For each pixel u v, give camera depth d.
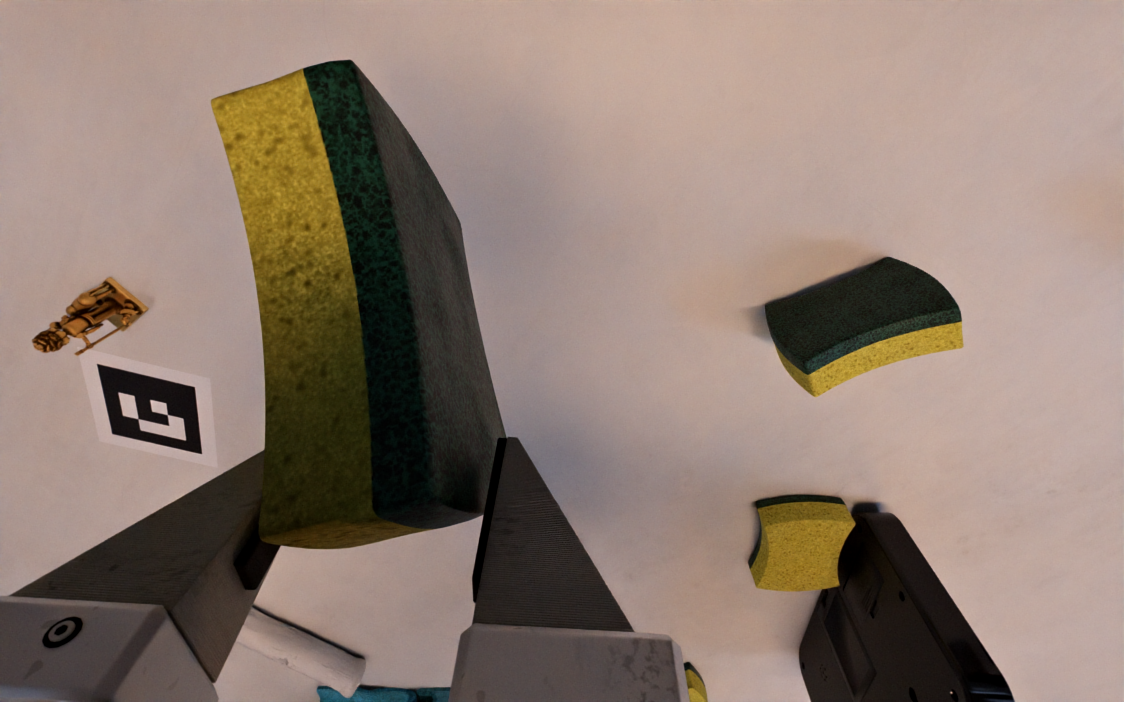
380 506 0.074
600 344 0.361
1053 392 0.365
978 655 0.315
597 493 0.435
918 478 0.411
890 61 0.268
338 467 0.078
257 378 0.389
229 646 0.080
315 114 0.091
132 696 0.060
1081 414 0.373
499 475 0.097
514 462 0.099
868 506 0.429
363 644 0.567
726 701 0.594
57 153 0.311
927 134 0.284
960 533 0.440
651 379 0.374
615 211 0.314
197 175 0.314
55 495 0.466
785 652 0.540
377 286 0.088
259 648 0.521
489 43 0.272
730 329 0.351
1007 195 0.299
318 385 0.085
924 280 0.287
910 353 0.281
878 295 0.294
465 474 0.093
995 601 0.483
